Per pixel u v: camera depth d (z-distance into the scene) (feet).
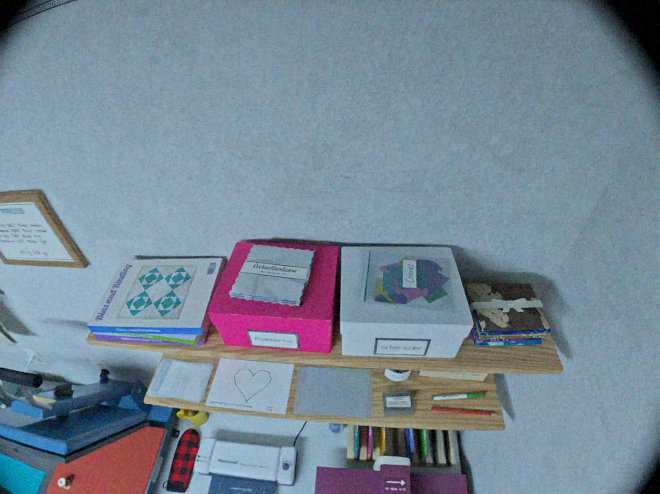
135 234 2.436
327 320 1.823
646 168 1.454
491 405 2.755
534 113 1.568
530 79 1.460
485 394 2.793
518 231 2.087
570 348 2.081
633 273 1.560
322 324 1.848
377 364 2.028
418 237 2.206
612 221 1.729
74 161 2.021
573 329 2.064
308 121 1.733
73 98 1.721
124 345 2.195
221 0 1.363
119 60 1.569
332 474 3.591
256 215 2.206
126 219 2.338
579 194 1.847
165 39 1.492
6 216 2.357
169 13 1.408
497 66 1.444
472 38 1.377
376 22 1.381
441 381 2.937
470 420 2.683
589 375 1.864
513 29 1.324
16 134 1.897
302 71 1.560
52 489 3.397
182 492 3.722
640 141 1.481
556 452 2.106
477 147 1.735
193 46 1.510
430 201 2.003
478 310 2.040
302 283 1.949
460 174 1.857
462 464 3.955
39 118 1.815
